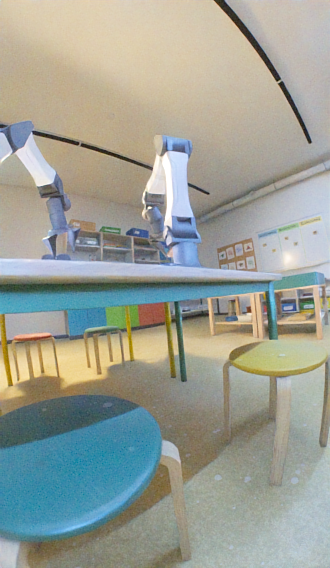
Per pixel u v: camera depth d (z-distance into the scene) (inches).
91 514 3.79
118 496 4.68
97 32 36.33
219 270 17.23
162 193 26.99
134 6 29.11
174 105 75.34
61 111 68.01
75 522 3.39
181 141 18.14
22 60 37.96
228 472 15.80
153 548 7.81
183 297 16.09
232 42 42.42
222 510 11.03
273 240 154.09
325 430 15.45
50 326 121.23
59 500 4.11
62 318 127.61
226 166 128.00
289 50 41.00
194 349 75.39
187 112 80.07
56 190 22.18
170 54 48.77
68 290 10.36
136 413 10.88
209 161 122.18
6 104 53.73
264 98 68.07
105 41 40.39
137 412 11.00
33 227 120.94
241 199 167.94
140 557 6.98
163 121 85.46
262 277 23.52
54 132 79.57
